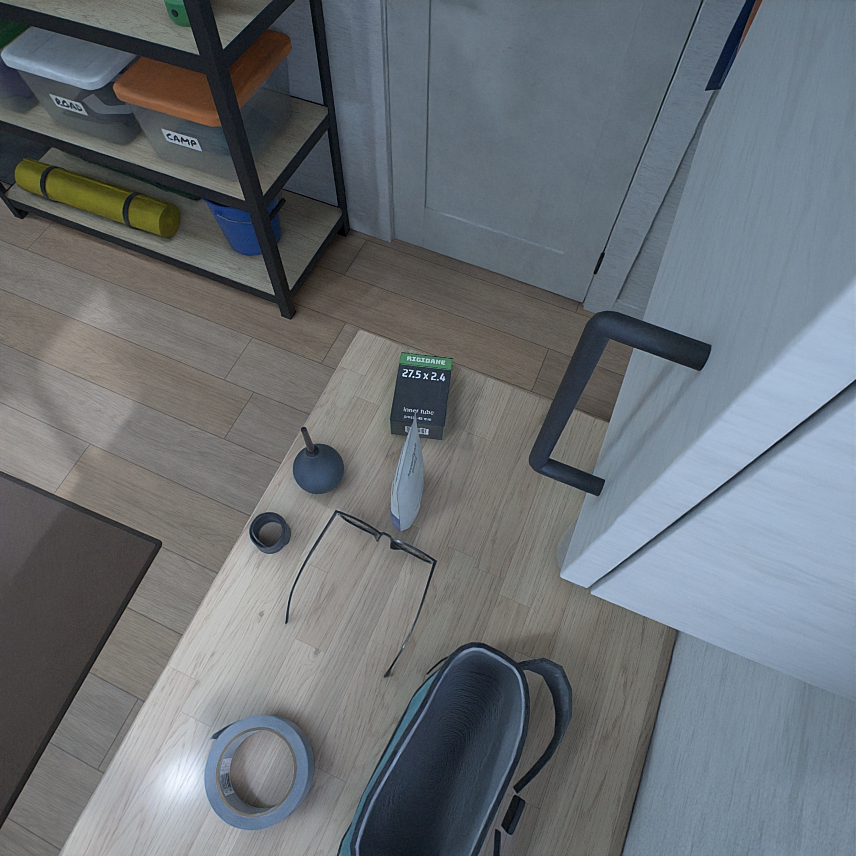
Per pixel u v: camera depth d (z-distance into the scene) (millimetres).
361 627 737
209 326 2009
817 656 285
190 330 2001
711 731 561
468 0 1378
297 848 633
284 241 2050
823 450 156
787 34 277
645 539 254
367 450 841
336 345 1987
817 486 170
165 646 1561
